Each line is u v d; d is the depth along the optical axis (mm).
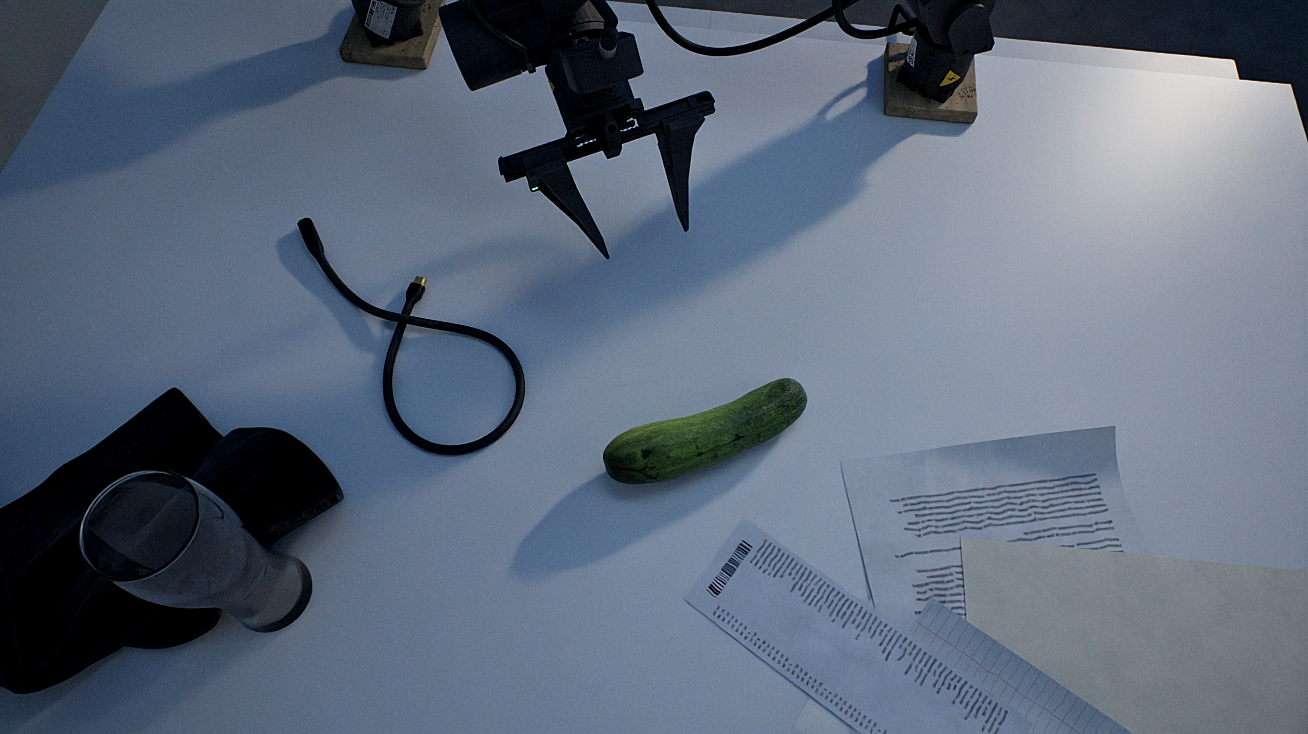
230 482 615
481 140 812
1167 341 716
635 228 766
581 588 616
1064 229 770
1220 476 661
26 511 632
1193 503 650
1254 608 613
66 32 1281
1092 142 818
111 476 648
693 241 760
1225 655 598
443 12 600
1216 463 666
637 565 624
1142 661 595
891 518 642
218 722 572
